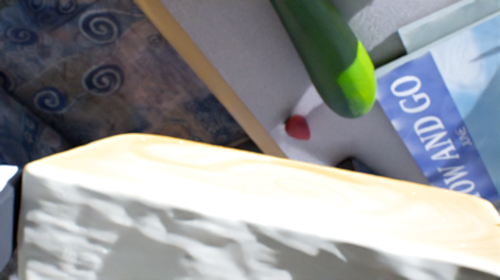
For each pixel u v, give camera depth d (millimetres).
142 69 897
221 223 103
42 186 111
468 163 667
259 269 104
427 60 554
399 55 560
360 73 510
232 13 514
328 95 524
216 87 575
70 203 110
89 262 111
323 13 476
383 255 98
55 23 819
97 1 802
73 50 857
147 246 108
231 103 591
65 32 832
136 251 109
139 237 108
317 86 525
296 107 599
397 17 529
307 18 474
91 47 857
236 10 512
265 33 531
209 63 553
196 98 942
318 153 651
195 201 106
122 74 900
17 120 880
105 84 909
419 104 594
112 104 937
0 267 110
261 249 103
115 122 963
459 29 536
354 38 505
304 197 120
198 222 104
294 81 574
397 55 560
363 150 652
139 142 150
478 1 515
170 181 117
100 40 850
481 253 100
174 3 503
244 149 1050
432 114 607
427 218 118
